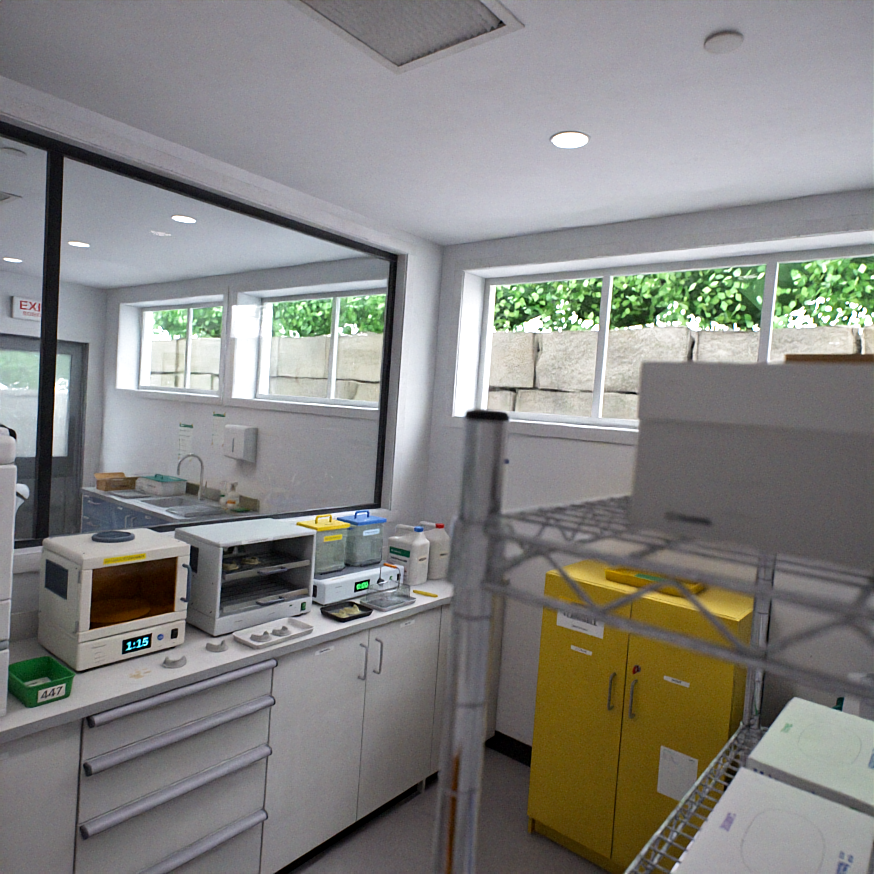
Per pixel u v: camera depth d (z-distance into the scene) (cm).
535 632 317.4
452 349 350.2
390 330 337.6
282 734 222.9
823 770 72.7
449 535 352.0
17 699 169.9
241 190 256.0
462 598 36.6
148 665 195.4
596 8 140.8
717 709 220.4
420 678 279.5
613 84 171.8
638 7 139.5
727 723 218.4
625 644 241.1
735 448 35.3
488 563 35.9
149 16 156.3
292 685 224.4
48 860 167.2
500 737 329.2
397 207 291.8
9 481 155.2
